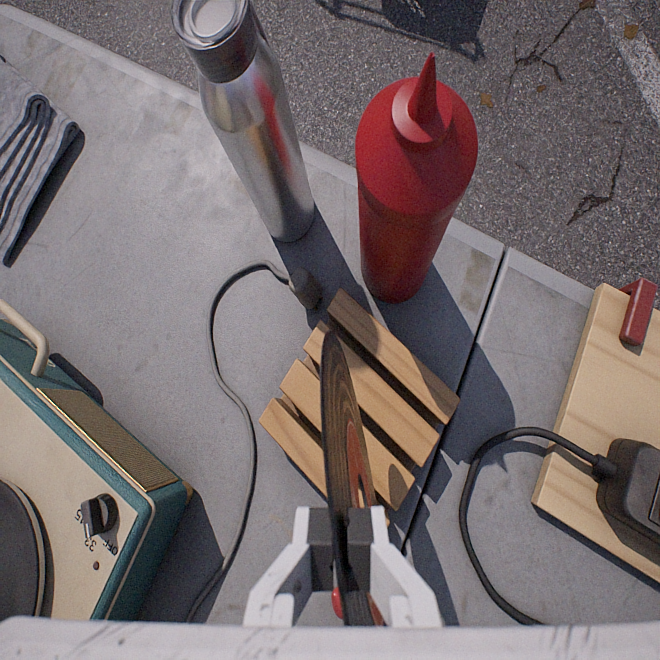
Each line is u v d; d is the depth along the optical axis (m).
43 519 0.304
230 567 0.367
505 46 1.227
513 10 1.245
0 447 0.320
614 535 0.314
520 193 1.139
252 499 0.375
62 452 0.311
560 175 1.132
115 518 0.293
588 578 0.325
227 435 0.389
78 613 0.287
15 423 0.322
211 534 0.375
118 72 0.488
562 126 1.156
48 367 0.397
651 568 0.306
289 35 1.348
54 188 0.471
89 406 0.377
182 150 0.454
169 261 0.431
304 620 0.350
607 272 1.067
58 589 0.293
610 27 1.189
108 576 0.289
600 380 0.336
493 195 1.150
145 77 0.480
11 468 0.315
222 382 0.394
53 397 0.345
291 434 0.335
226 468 0.384
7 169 0.456
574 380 0.340
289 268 0.410
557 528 0.334
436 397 0.323
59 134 0.461
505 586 0.333
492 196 1.150
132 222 0.447
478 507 0.346
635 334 0.327
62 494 0.305
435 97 0.179
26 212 0.456
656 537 0.283
